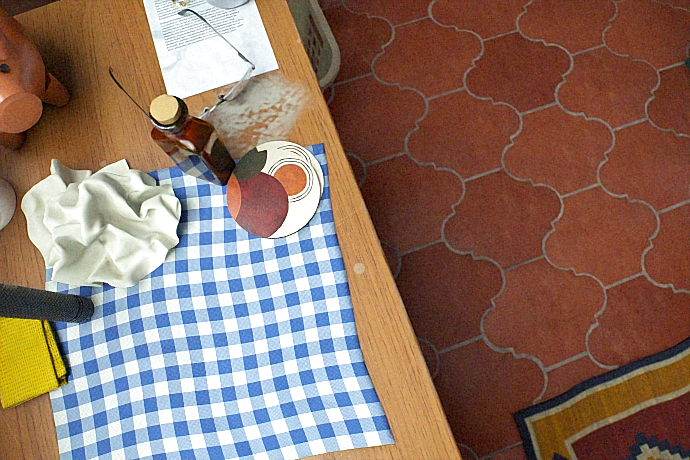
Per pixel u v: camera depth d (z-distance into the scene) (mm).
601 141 1291
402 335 415
